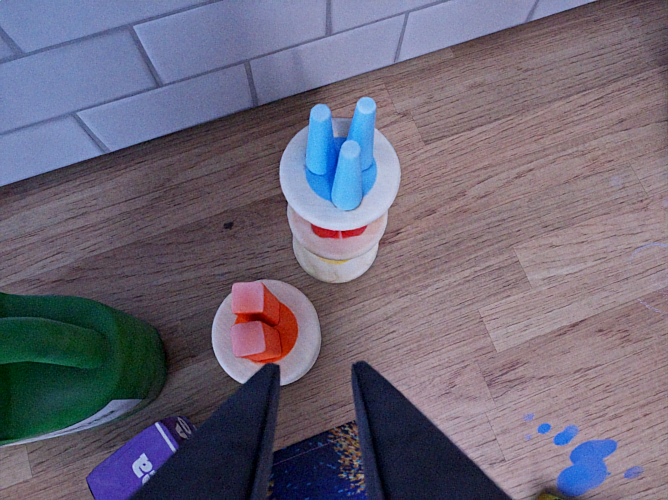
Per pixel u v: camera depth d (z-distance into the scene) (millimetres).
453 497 103
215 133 526
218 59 443
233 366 380
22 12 334
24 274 482
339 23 456
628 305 486
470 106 541
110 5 353
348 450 445
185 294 480
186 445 124
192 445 123
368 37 490
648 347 476
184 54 423
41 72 387
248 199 507
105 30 374
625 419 458
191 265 488
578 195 516
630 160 528
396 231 502
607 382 467
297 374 381
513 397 461
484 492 105
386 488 109
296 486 436
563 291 489
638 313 485
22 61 372
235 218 502
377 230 412
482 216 508
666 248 503
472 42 563
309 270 479
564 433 453
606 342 476
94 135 483
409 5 469
